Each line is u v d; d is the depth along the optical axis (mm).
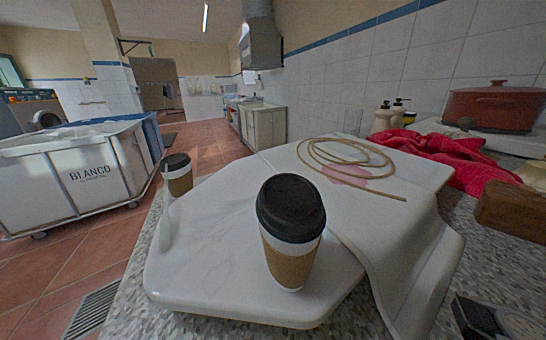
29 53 2988
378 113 564
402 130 483
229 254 164
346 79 1196
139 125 1472
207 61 4571
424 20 753
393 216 193
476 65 635
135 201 1303
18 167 913
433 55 744
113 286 792
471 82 653
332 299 126
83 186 1081
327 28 1283
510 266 178
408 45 823
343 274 142
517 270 174
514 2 541
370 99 1052
